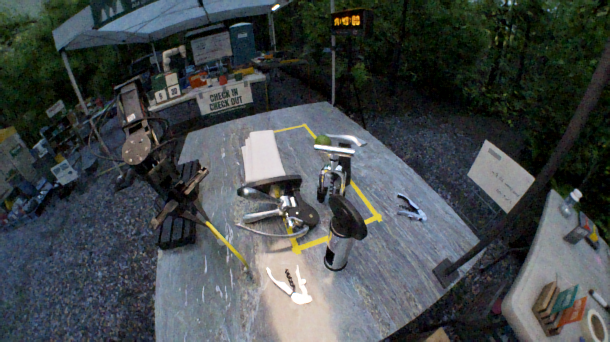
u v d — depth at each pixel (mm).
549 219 283
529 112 1218
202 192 589
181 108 3835
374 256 389
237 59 7777
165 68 1696
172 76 1599
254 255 415
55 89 12770
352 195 540
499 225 181
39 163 985
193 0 2309
